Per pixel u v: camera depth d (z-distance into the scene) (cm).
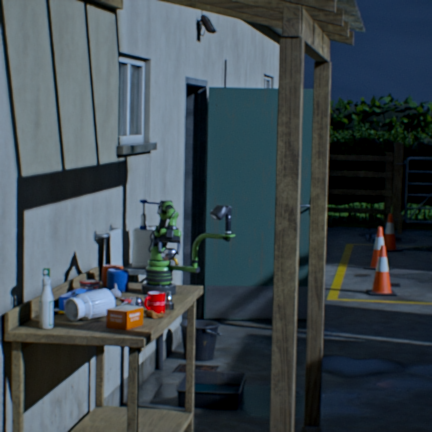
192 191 1007.8
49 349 556.3
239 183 1002.5
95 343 478.1
